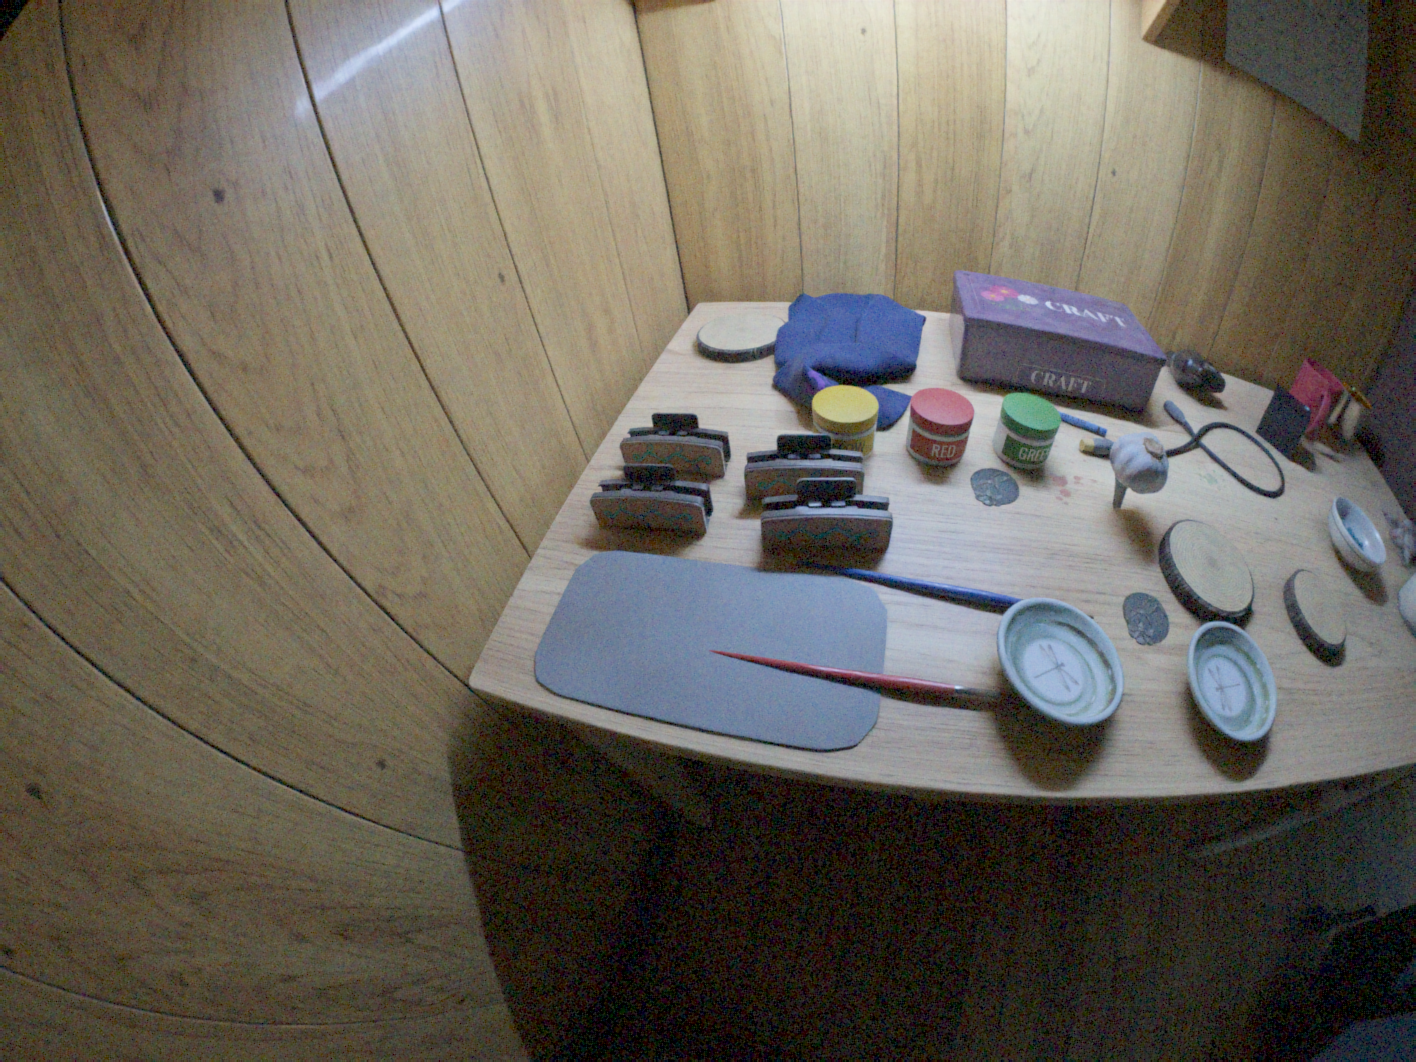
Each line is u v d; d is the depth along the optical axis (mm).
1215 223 366
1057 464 402
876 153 489
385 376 259
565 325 444
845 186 536
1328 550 283
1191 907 575
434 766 332
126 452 106
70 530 80
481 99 252
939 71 379
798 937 743
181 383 129
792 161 525
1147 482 305
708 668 318
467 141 258
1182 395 461
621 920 730
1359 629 222
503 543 406
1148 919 598
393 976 250
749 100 467
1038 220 487
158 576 129
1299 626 242
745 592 353
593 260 465
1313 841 516
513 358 380
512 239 342
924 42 354
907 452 431
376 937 245
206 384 143
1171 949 535
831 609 336
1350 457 357
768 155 525
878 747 273
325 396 218
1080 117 357
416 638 315
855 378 515
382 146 195
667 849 879
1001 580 334
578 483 455
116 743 97
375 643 277
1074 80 322
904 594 338
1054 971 596
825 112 461
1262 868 550
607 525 410
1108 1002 514
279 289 169
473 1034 326
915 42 357
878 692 293
